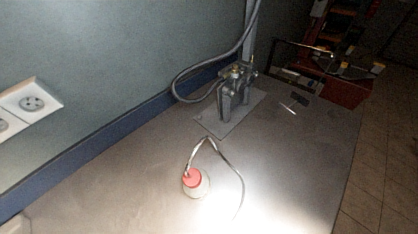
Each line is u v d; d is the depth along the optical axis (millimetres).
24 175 297
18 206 286
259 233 266
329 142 395
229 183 337
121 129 427
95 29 281
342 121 445
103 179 356
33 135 282
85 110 349
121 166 381
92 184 347
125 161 391
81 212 301
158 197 322
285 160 368
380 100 1705
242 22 648
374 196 977
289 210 289
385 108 1601
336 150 376
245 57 457
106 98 376
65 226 280
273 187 324
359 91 1049
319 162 357
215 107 515
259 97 540
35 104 244
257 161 371
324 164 352
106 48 316
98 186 344
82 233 272
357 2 2364
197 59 562
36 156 304
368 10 2249
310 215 279
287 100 531
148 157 397
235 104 494
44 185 320
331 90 1209
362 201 965
